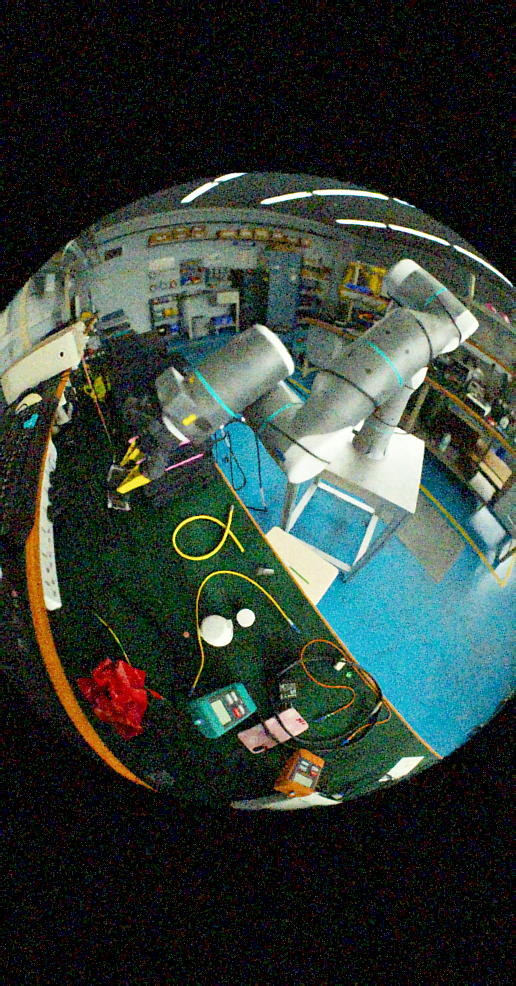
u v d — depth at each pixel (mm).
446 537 1502
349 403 323
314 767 248
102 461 824
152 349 818
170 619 514
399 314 267
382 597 1241
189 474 705
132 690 347
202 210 1888
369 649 1051
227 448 1926
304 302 4307
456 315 238
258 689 426
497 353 1163
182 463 684
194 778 223
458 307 229
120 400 553
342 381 315
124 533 647
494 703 514
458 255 1469
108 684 340
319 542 1457
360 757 281
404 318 262
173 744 295
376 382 305
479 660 877
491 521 1617
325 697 414
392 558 1401
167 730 325
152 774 166
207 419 334
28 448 298
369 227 2385
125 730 283
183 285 3193
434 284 231
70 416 981
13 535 194
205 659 463
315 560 911
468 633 1030
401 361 285
